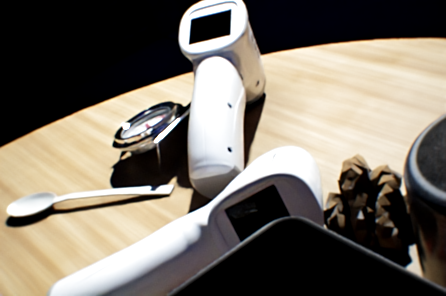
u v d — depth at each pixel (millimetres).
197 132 537
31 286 546
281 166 457
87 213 603
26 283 551
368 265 313
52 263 561
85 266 544
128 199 601
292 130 605
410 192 371
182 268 452
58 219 611
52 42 2970
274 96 662
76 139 721
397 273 298
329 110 612
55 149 718
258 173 449
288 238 351
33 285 546
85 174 658
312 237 341
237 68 587
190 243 453
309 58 701
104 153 679
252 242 344
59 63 3003
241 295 346
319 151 568
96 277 457
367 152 546
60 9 2960
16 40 2903
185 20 618
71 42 3007
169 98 728
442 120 396
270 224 347
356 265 321
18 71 2853
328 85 647
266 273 350
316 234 336
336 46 703
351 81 639
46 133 755
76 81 3050
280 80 683
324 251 338
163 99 731
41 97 2997
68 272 545
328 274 345
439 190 357
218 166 525
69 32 2994
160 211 571
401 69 628
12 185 686
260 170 466
